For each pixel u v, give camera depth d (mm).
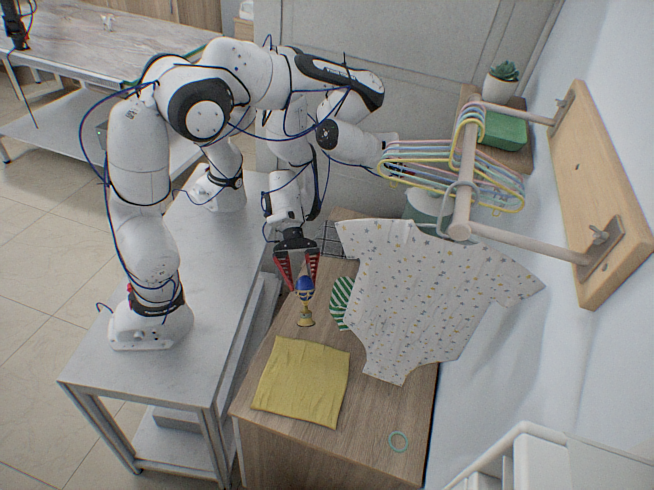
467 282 602
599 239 417
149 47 2244
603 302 426
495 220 1026
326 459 972
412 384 1079
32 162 2767
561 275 551
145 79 724
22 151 2844
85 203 2530
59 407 1634
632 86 509
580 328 459
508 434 281
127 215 837
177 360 1033
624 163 473
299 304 1227
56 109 2868
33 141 2554
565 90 777
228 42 706
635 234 378
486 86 1024
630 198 421
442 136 1394
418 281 631
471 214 1399
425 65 1261
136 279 879
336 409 1000
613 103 550
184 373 1011
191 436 1478
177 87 665
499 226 968
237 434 1061
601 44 659
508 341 674
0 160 2743
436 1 1138
